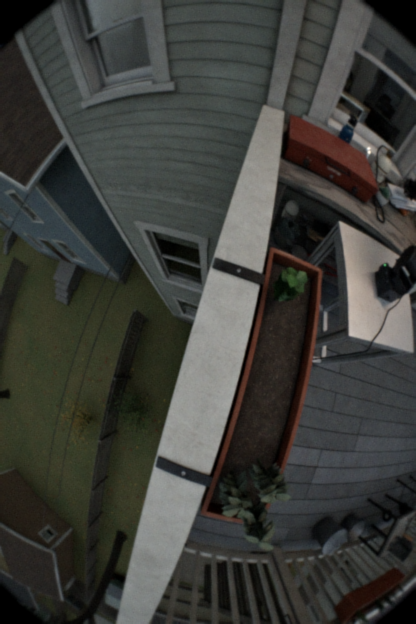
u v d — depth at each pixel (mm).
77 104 715
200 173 1296
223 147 1028
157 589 208
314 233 1139
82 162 1305
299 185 596
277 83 490
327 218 1204
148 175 1431
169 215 1909
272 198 451
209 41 394
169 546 259
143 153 1204
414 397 1157
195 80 623
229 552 840
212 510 319
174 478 305
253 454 371
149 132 1009
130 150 1185
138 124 949
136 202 1827
